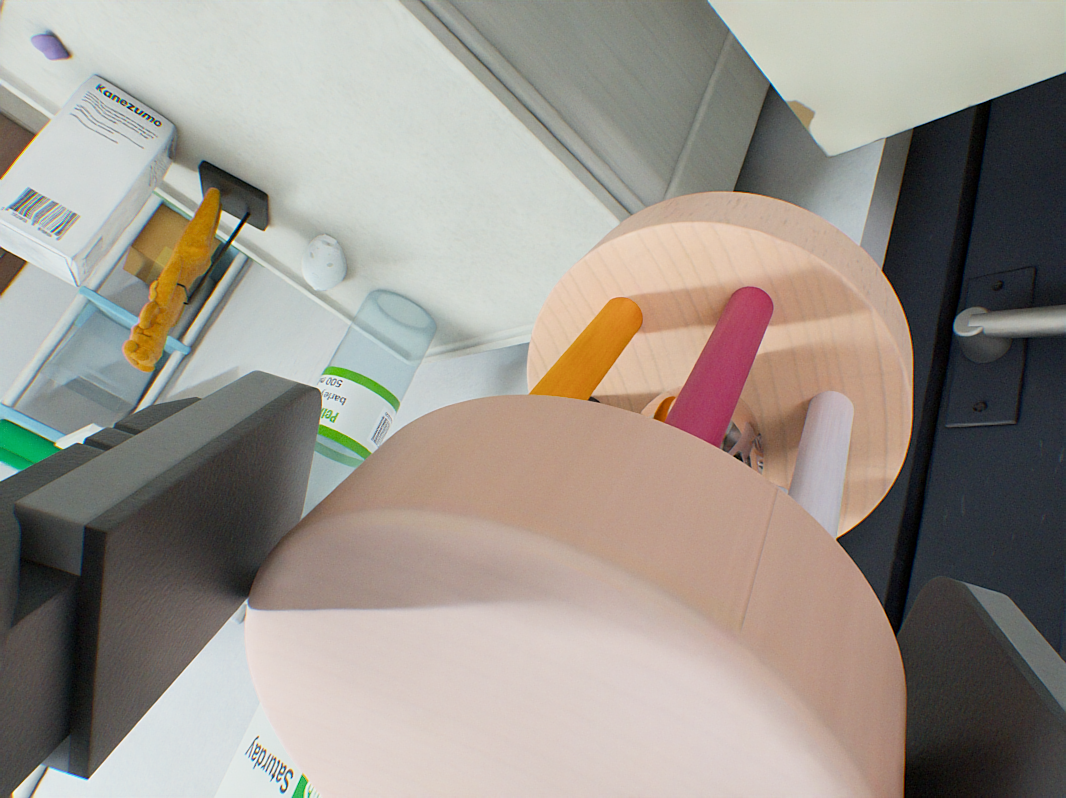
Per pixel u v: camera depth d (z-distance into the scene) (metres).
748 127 0.497
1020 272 0.367
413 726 0.073
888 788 0.058
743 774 0.057
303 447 0.082
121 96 0.482
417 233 0.508
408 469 0.067
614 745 0.061
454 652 0.064
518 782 0.070
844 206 0.444
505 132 0.386
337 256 0.561
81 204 0.459
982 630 0.071
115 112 0.478
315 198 0.517
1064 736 0.057
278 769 0.561
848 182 0.453
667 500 0.061
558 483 0.061
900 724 0.066
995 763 0.064
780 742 0.053
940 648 0.077
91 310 2.151
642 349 0.133
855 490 0.130
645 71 0.439
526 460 0.063
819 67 0.304
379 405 0.572
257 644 0.078
